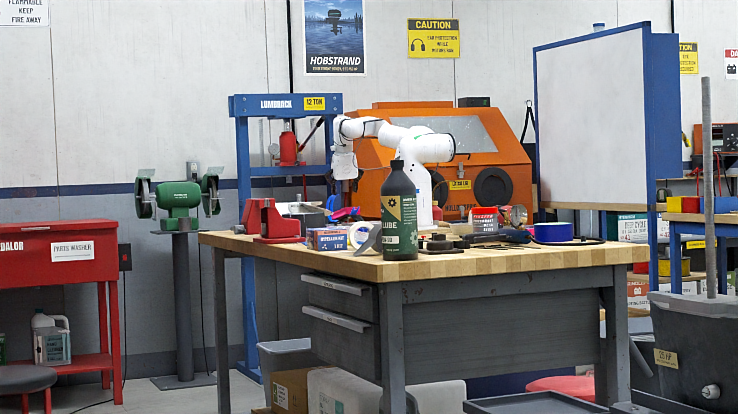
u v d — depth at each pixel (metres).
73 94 5.915
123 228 6.025
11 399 5.624
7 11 5.781
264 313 6.328
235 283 6.262
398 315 2.553
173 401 5.415
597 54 5.706
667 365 2.039
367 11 6.525
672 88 5.367
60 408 5.352
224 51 6.213
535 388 3.558
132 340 6.055
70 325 5.932
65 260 5.256
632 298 6.827
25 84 5.824
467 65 6.774
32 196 5.847
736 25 7.515
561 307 2.777
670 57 5.359
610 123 5.625
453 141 3.664
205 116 6.180
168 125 6.105
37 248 5.209
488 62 6.826
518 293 2.674
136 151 6.043
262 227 3.395
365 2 6.520
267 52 6.305
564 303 2.780
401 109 6.203
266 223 3.393
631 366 3.008
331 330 2.881
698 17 7.399
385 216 2.548
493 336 2.708
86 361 5.545
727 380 1.895
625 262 2.726
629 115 5.466
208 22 6.177
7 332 5.814
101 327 5.776
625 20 7.187
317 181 6.431
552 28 6.988
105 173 5.984
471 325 2.685
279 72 6.334
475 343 2.690
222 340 4.201
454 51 6.736
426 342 2.642
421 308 2.635
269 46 6.309
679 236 5.213
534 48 6.300
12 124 5.804
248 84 6.268
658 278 5.356
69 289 5.926
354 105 6.506
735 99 7.524
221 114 6.214
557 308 2.773
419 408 3.422
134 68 6.031
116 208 6.009
